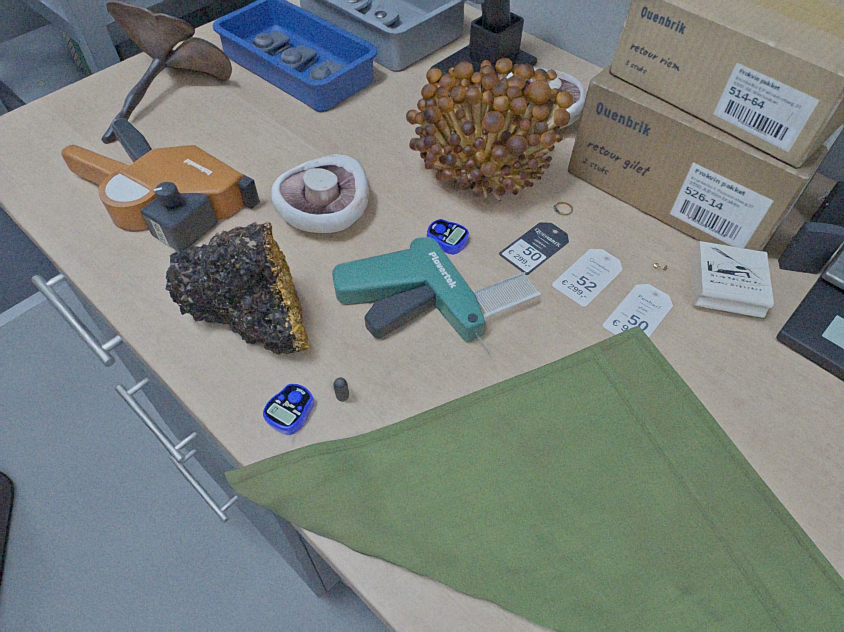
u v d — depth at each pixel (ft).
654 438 1.678
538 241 2.110
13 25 6.302
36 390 5.097
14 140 2.399
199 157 2.150
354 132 2.449
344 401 1.741
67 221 2.143
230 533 4.433
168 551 4.352
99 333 5.441
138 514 4.504
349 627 4.081
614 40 2.628
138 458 4.759
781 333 1.848
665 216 2.143
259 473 1.554
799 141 1.697
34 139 2.404
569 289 1.987
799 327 1.842
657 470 1.624
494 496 1.576
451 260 2.058
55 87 4.715
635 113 1.973
